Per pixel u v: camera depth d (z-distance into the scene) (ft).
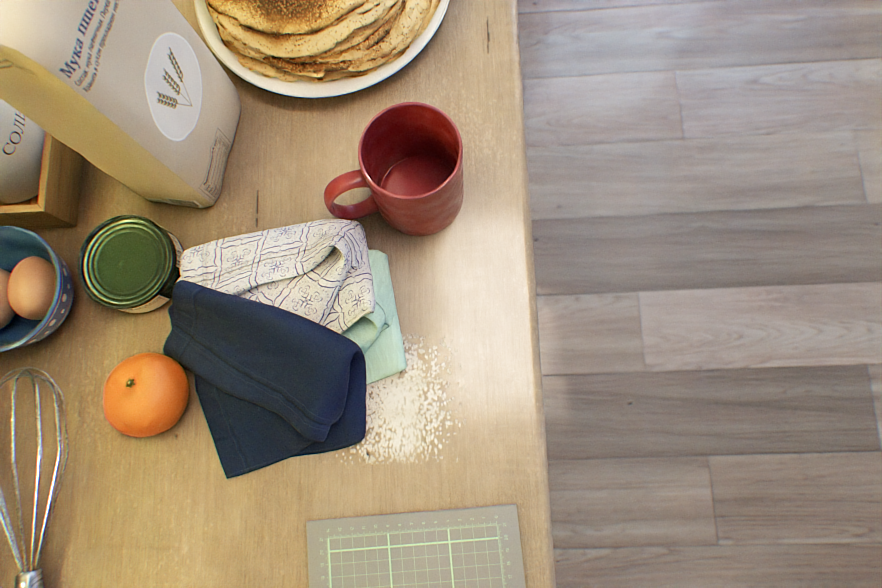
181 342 1.698
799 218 4.727
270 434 1.681
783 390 4.478
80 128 1.394
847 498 4.306
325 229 1.673
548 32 5.179
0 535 1.699
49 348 1.799
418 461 1.671
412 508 1.648
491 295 1.752
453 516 1.629
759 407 4.464
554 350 4.636
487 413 1.686
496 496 1.641
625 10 5.177
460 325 1.740
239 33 1.798
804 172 4.798
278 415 1.661
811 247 4.676
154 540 1.671
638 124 4.961
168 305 1.804
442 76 1.901
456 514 1.629
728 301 4.633
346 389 1.599
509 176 1.822
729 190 4.805
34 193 1.842
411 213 1.592
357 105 1.898
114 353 1.785
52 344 1.801
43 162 1.759
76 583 1.661
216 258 1.740
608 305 4.680
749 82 4.979
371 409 1.707
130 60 1.334
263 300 1.644
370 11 1.766
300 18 1.753
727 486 4.369
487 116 1.865
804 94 4.930
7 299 1.698
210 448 1.712
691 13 5.134
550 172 4.925
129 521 1.685
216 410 1.699
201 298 1.595
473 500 1.642
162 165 1.547
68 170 1.843
